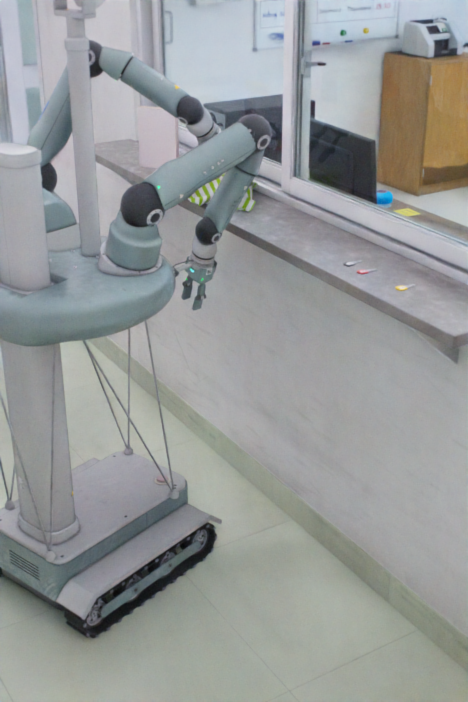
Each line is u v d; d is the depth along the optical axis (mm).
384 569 2718
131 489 2860
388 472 2607
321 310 2702
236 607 2725
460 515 2389
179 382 3616
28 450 2525
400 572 2667
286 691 2441
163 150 3088
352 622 2669
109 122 3616
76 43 2276
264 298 2951
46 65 4017
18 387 2454
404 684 2462
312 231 2551
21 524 2667
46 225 2531
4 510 2875
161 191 2306
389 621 2673
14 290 2336
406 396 2464
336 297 2626
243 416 3243
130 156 3257
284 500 3118
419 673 2497
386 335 2476
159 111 3039
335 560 2915
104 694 2432
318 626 2655
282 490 3114
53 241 2531
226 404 3329
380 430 2594
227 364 3255
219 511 3143
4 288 2316
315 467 2923
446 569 2487
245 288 3035
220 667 2516
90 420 3678
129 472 2943
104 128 3667
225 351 3246
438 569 2516
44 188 2539
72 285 2328
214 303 3234
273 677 2484
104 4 3424
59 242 2535
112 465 2978
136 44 3329
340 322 2637
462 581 2442
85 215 2460
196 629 2644
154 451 3477
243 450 3290
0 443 3526
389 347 2477
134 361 3919
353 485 2768
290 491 3071
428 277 2251
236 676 2487
